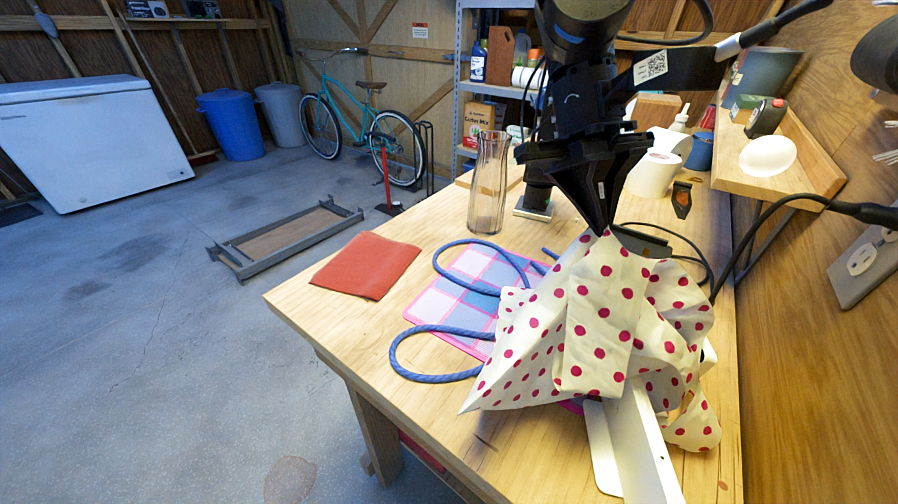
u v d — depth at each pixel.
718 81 0.206
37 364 1.375
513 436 0.344
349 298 0.509
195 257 1.998
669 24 1.617
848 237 0.328
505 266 0.578
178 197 2.645
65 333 1.509
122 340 1.483
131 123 2.434
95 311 1.624
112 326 1.548
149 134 2.541
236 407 1.240
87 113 2.236
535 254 0.614
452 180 2.396
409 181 2.786
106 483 1.032
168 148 2.670
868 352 0.248
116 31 2.601
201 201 2.596
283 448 1.125
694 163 0.969
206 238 2.169
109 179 2.449
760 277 0.480
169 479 1.044
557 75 0.288
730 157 0.506
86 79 2.384
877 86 0.237
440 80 2.562
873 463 0.209
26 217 2.337
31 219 2.326
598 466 0.316
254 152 3.343
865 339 0.256
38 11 2.249
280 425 1.188
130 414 1.211
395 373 0.403
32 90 2.022
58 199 2.273
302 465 1.084
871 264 0.275
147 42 2.825
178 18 2.701
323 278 0.537
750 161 0.428
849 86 0.471
